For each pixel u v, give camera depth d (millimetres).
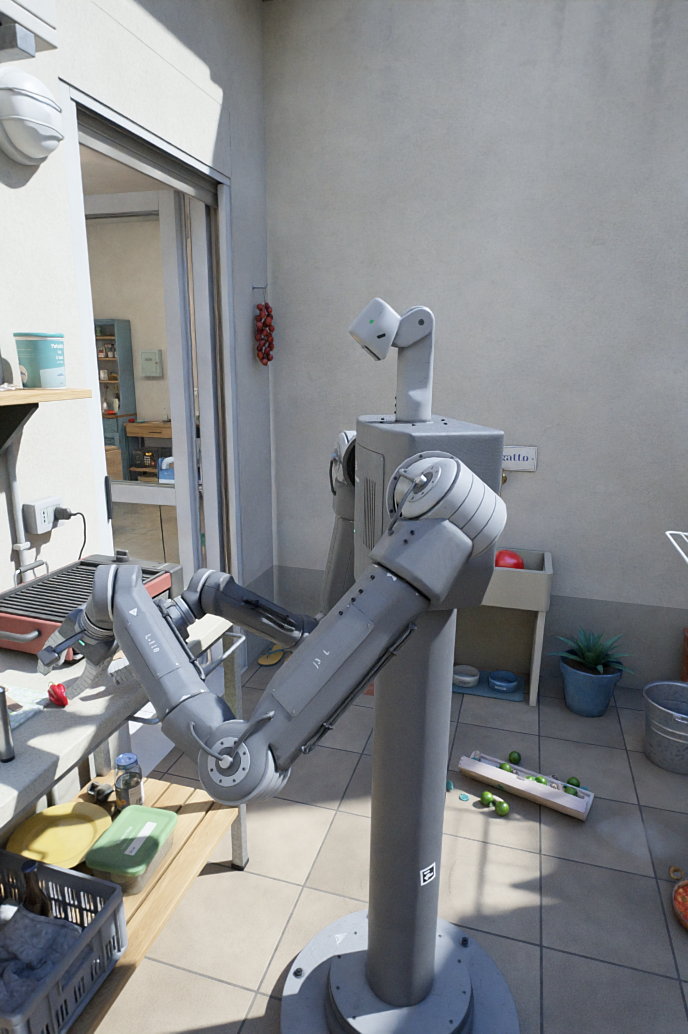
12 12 1023
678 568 2727
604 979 1533
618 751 2439
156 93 1999
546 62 2410
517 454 2795
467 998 1343
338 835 1997
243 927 1668
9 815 900
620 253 2498
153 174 2105
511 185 2549
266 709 804
